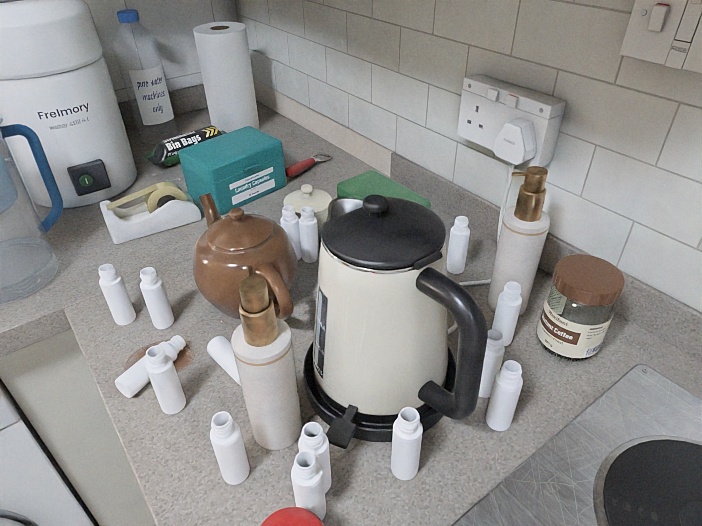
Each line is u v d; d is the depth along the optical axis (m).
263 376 0.463
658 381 0.590
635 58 0.557
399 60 0.860
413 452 0.477
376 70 0.918
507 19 0.665
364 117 1.001
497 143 0.678
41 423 0.840
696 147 0.541
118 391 0.603
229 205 0.911
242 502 0.493
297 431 0.540
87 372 0.845
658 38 0.500
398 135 0.937
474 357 0.429
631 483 0.485
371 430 0.529
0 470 0.813
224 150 0.906
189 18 1.212
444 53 0.774
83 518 0.977
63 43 0.796
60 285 0.762
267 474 0.516
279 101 1.281
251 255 0.629
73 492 0.954
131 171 0.996
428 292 0.440
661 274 0.626
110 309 0.676
